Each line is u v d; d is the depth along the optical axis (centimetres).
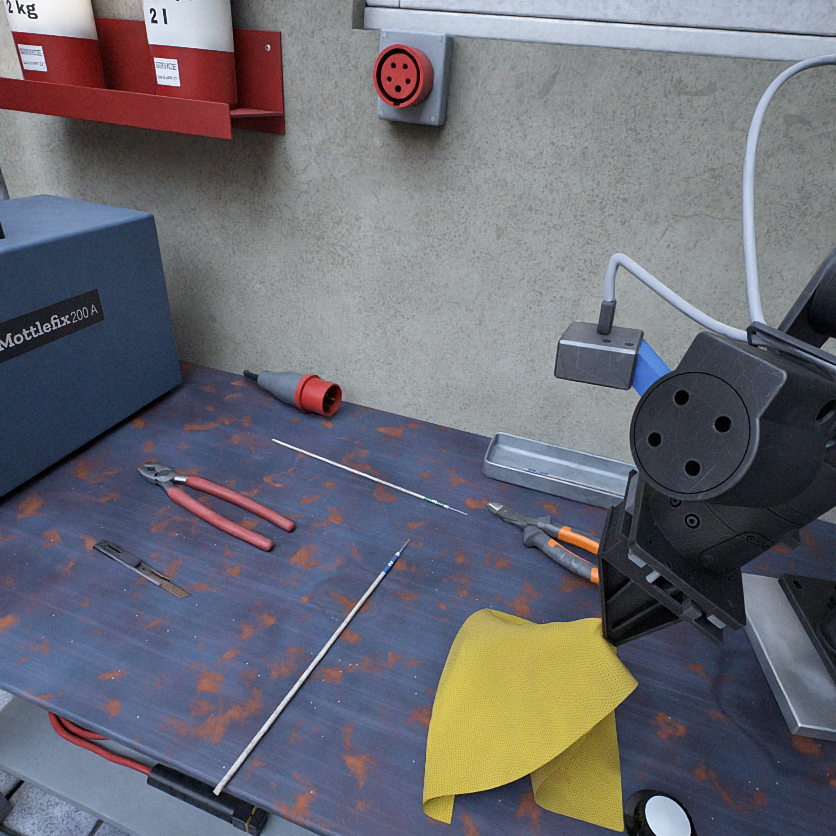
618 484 81.7
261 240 93.5
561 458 85.1
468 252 83.0
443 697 49.6
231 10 77.2
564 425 92.0
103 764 97.8
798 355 26.0
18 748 98.9
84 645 53.1
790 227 68.4
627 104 67.7
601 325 30.5
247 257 96.1
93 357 75.5
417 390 98.1
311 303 96.4
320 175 84.7
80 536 64.9
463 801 44.3
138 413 88.0
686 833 41.9
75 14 76.9
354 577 63.0
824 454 23.9
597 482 81.7
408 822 42.7
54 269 66.8
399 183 81.4
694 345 23.9
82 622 55.2
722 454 22.3
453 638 57.2
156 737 46.5
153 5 68.4
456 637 55.0
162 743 46.1
